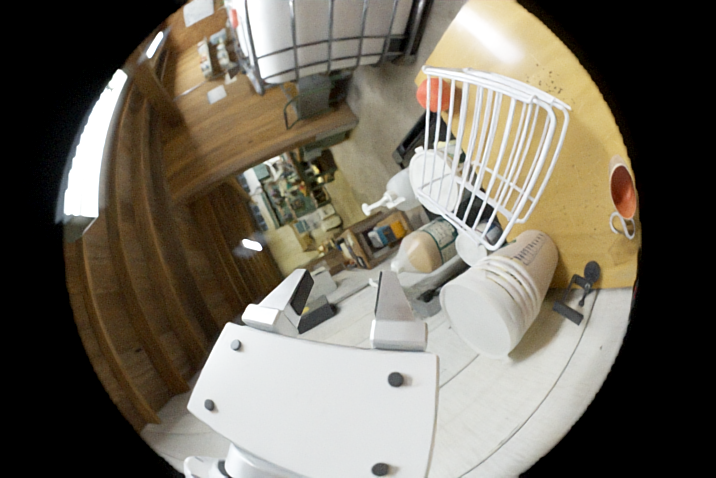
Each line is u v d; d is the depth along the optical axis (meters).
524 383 0.197
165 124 1.876
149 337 0.712
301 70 0.938
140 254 1.045
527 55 0.153
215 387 0.066
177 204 1.871
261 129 2.153
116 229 0.715
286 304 0.110
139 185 1.103
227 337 0.088
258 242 5.039
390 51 1.032
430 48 0.974
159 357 0.711
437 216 0.798
